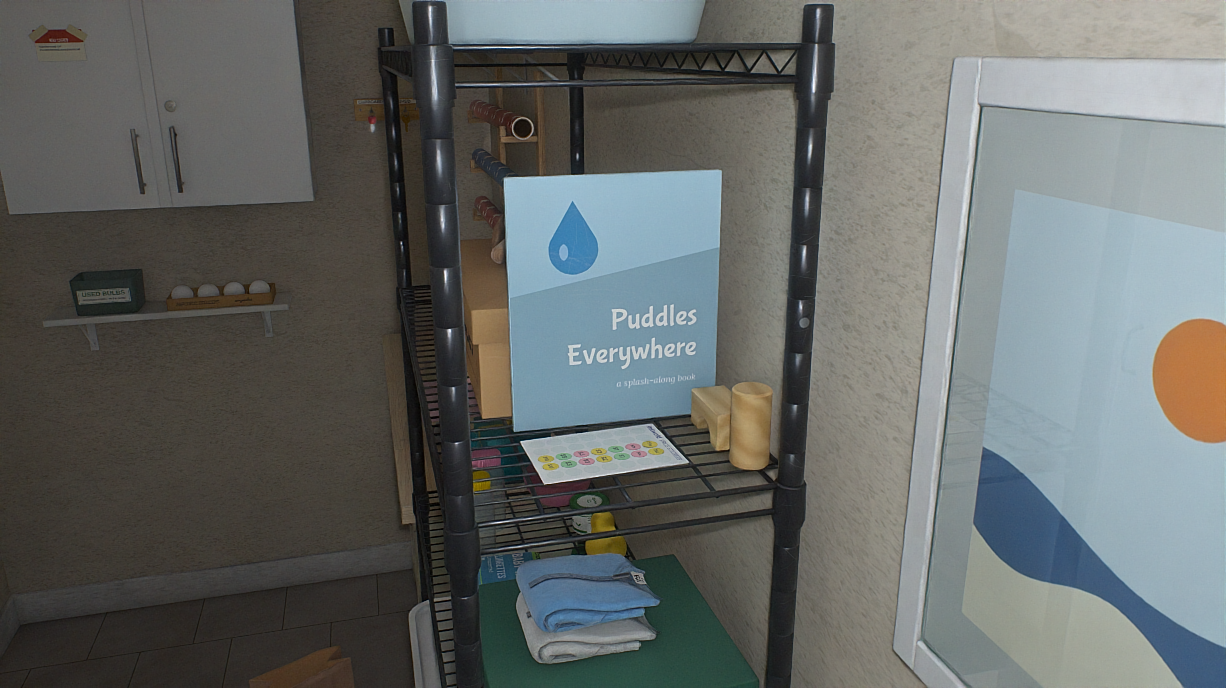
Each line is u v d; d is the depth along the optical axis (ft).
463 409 2.519
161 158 8.015
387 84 4.950
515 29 2.770
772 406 3.259
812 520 3.026
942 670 2.226
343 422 10.056
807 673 3.163
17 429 9.198
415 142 9.400
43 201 7.884
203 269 9.219
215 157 8.138
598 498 5.278
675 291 3.286
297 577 10.392
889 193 2.423
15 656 9.241
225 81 7.983
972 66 1.931
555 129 6.420
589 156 5.539
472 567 2.650
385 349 9.144
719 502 3.863
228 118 8.074
